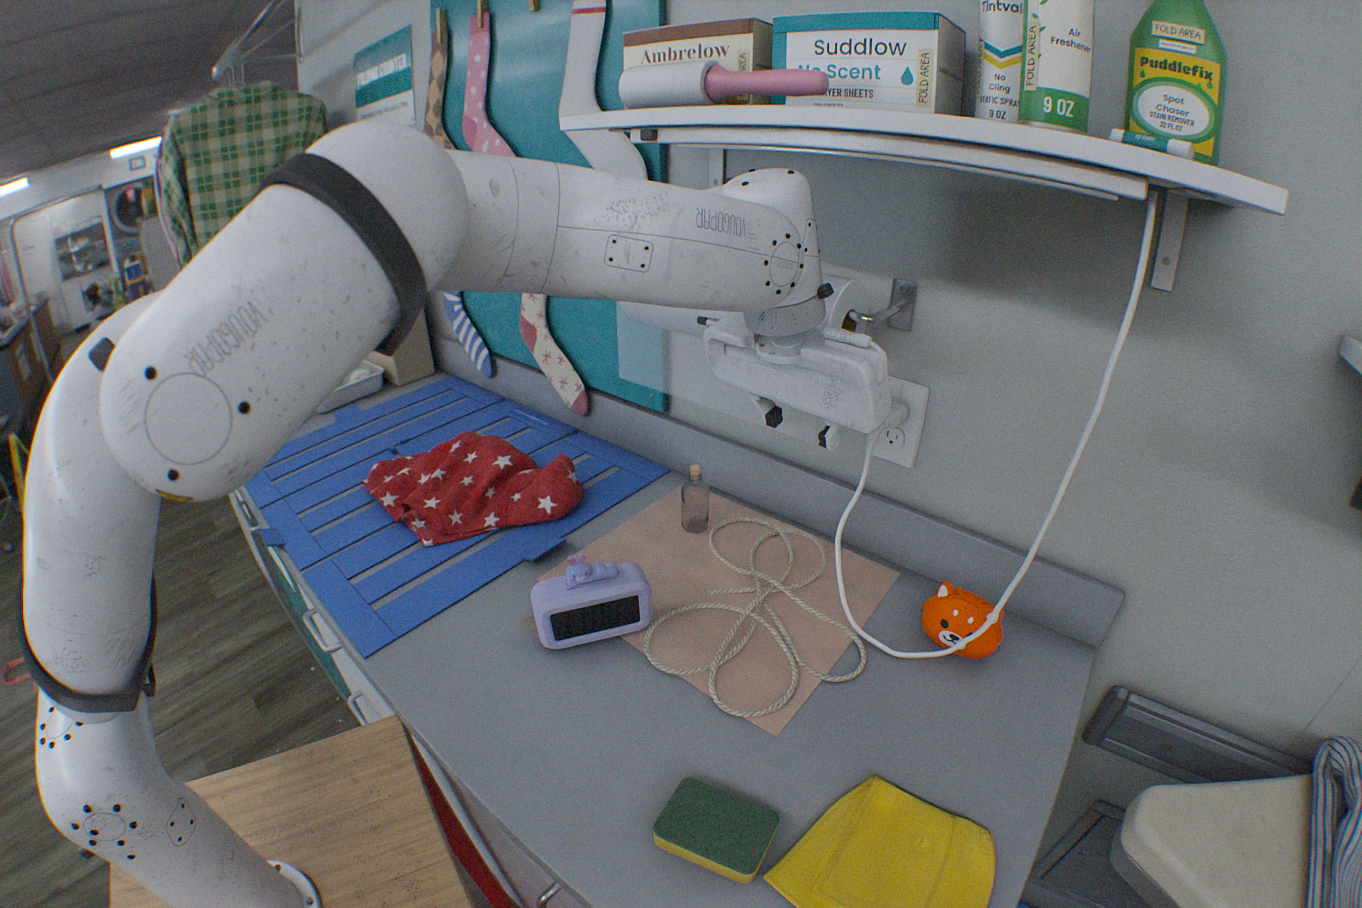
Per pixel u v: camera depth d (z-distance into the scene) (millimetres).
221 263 177
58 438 194
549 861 446
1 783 942
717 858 426
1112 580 613
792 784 519
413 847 481
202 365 180
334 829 482
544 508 876
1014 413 632
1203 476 501
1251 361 429
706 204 341
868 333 718
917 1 503
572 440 1109
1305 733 458
